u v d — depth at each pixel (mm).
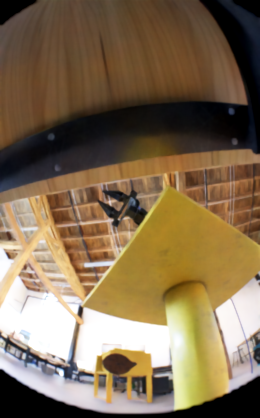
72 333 4891
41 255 6699
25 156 236
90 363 3411
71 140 230
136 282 355
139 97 235
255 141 177
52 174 250
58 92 225
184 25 164
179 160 275
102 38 184
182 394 79
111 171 282
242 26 65
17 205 5951
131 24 170
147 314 422
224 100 230
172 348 224
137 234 302
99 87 227
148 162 276
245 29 66
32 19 110
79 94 230
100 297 383
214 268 346
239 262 345
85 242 6324
